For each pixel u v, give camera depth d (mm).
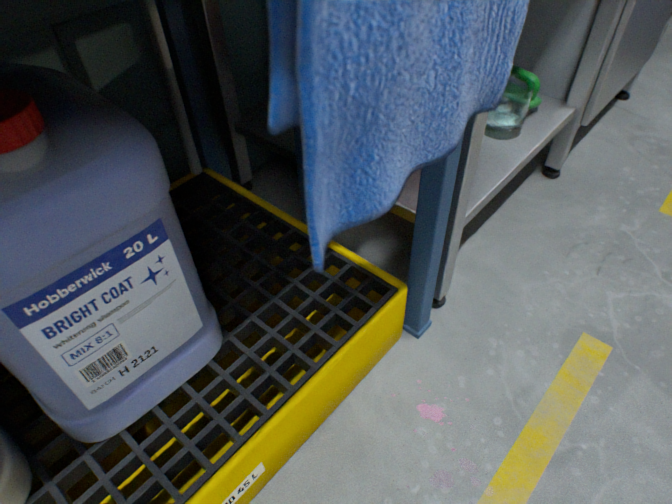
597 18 887
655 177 1128
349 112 243
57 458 610
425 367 796
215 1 845
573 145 1231
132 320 525
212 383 650
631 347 810
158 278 524
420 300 770
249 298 769
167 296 548
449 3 270
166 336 579
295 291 778
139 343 551
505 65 360
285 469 689
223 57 912
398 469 684
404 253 982
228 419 626
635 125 1287
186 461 595
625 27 899
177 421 618
